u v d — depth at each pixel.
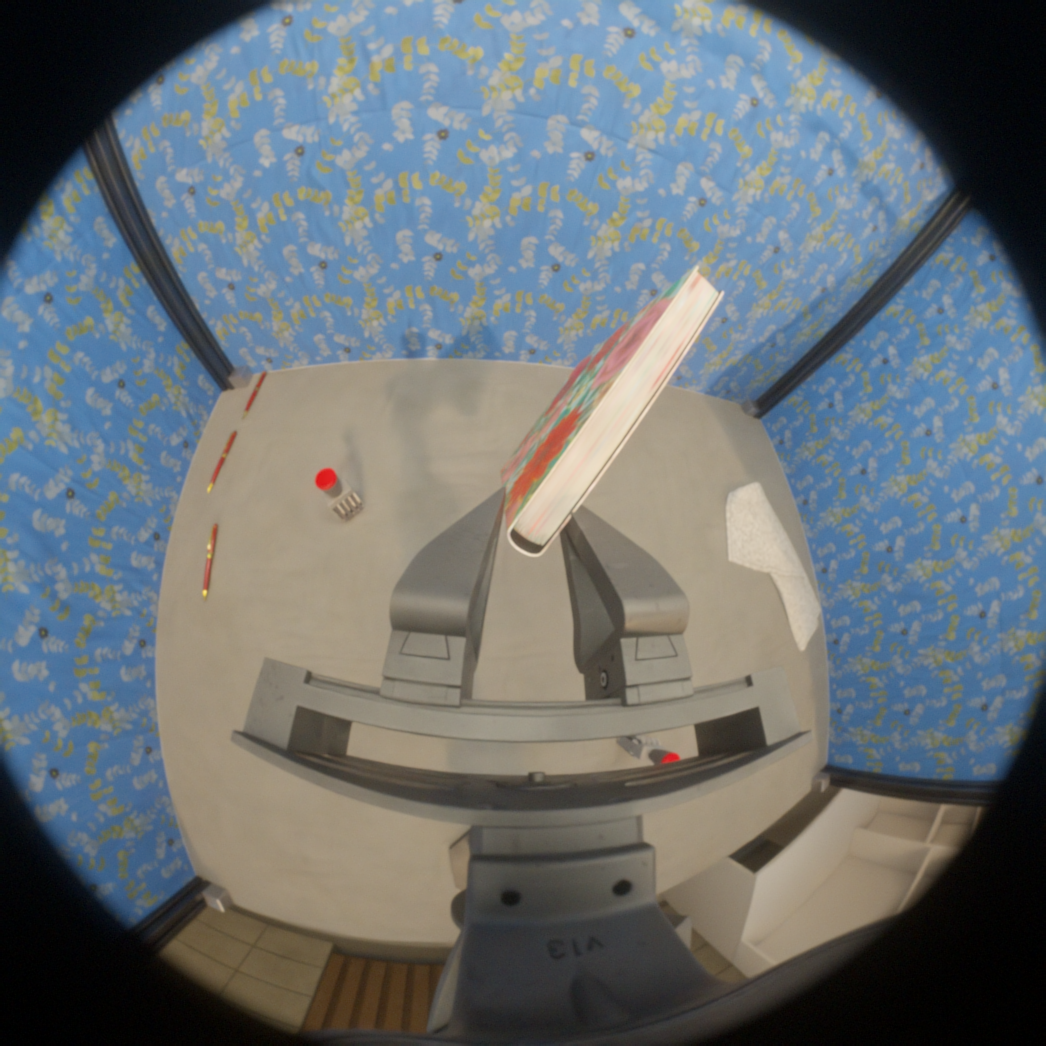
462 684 0.063
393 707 0.057
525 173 0.239
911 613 0.249
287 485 0.418
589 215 0.295
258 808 0.221
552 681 0.378
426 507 0.443
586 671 0.093
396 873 0.225
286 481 0.420
